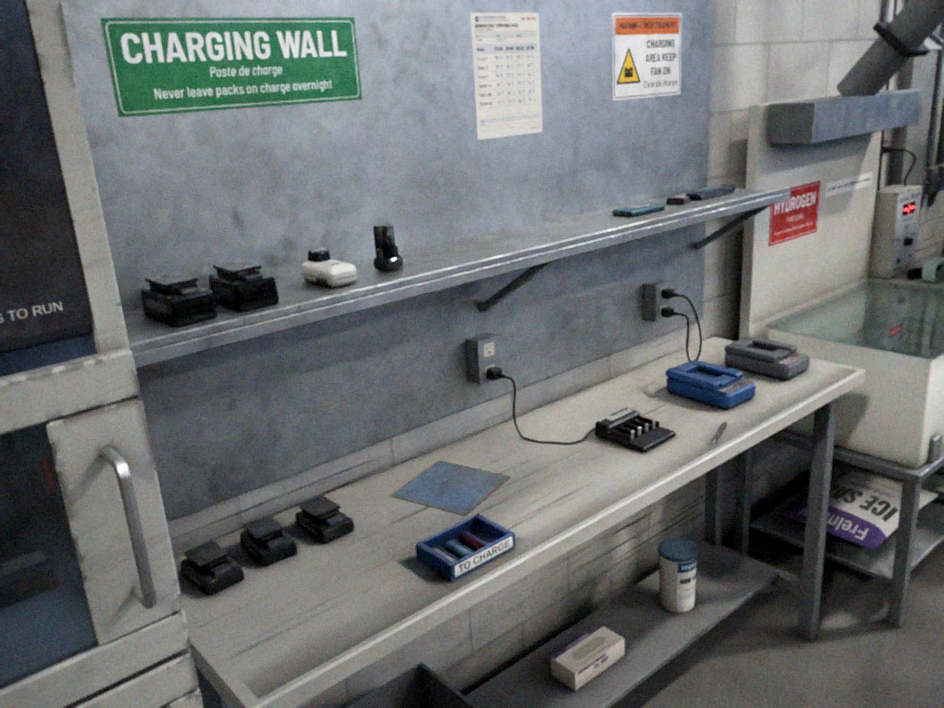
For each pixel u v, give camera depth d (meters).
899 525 2.519
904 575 2.548
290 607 1.407
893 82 3.269
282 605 1.414
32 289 0.716
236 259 1.598
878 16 3.083
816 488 2.420
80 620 0.906
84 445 0.753
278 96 1.586
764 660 2.506
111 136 1.405
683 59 2.359
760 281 2.726
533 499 1.716
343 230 1.741
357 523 1.666
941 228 3.883
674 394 2.221
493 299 1.993
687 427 2.012
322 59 1.630
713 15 2.439
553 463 1.870
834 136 2.551
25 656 0.852
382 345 1.868
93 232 0.740
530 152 2.045
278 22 1.556
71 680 0.790
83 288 0.743
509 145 1.995
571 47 2.063
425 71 1.794
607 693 2.137
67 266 0.731
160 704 0.857
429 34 1.781
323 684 1.255
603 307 2.350
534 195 2.083
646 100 2.290
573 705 2.103
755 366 2.315
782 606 2.750
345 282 1.548
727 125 2.598
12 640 0.879
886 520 2.803
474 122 1.911
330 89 1.654
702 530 3.005
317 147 1.662
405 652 2.142
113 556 0.792
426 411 1.994
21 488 1.232
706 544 2.775
